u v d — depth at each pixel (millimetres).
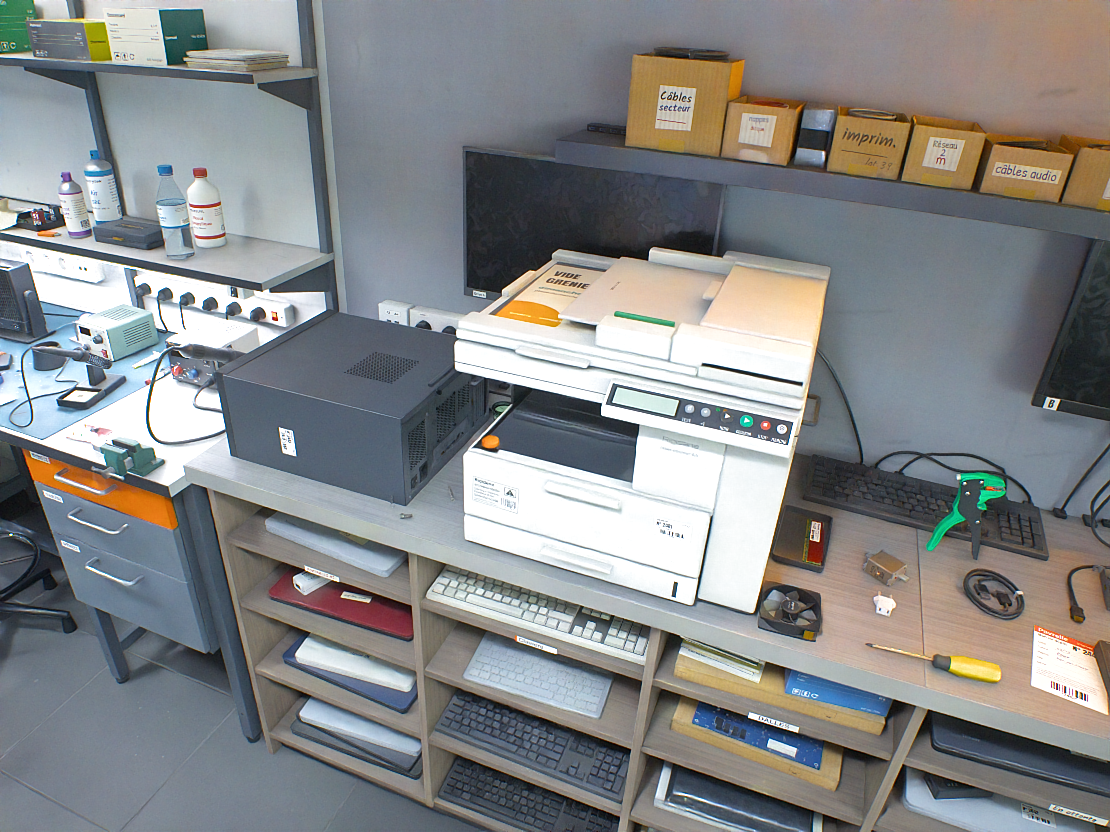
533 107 1503
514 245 1548
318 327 1620
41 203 2094
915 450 1534
